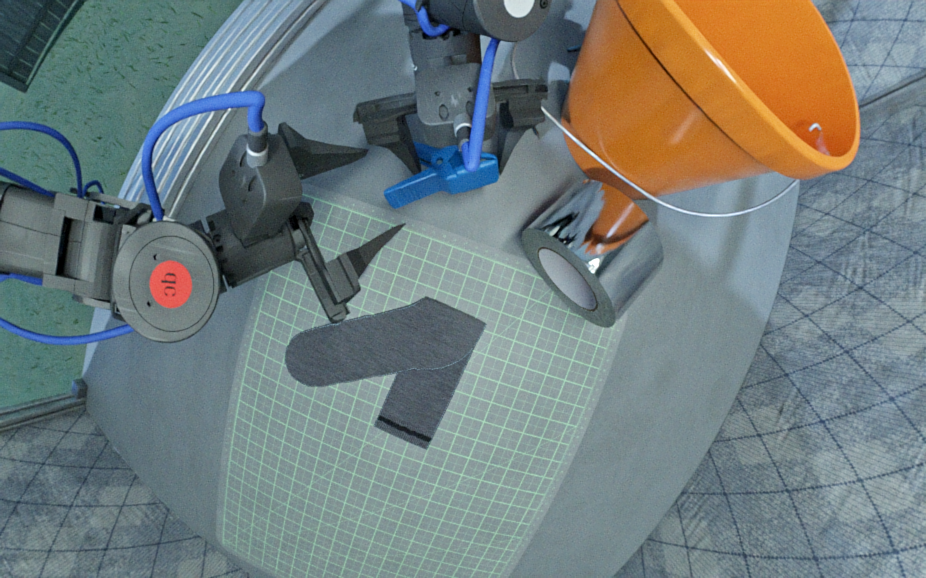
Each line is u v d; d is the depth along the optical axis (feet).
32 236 0.321
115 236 0.493
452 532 1.220
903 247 0.508
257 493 1.224
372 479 1.232
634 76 0.643
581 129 1.076
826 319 0.884
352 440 1.241
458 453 1.239
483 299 1.267
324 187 1.297
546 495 1.228
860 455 0.451
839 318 0.809
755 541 0.681
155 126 0.361
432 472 1.235
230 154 0.523
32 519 0.401
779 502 0.695
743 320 1.271
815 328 0.934
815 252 1.072
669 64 0.486
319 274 0.828
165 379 1.257
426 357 1.242
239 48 1.201
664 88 0.578
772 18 0.585
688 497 1.167
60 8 3.812
